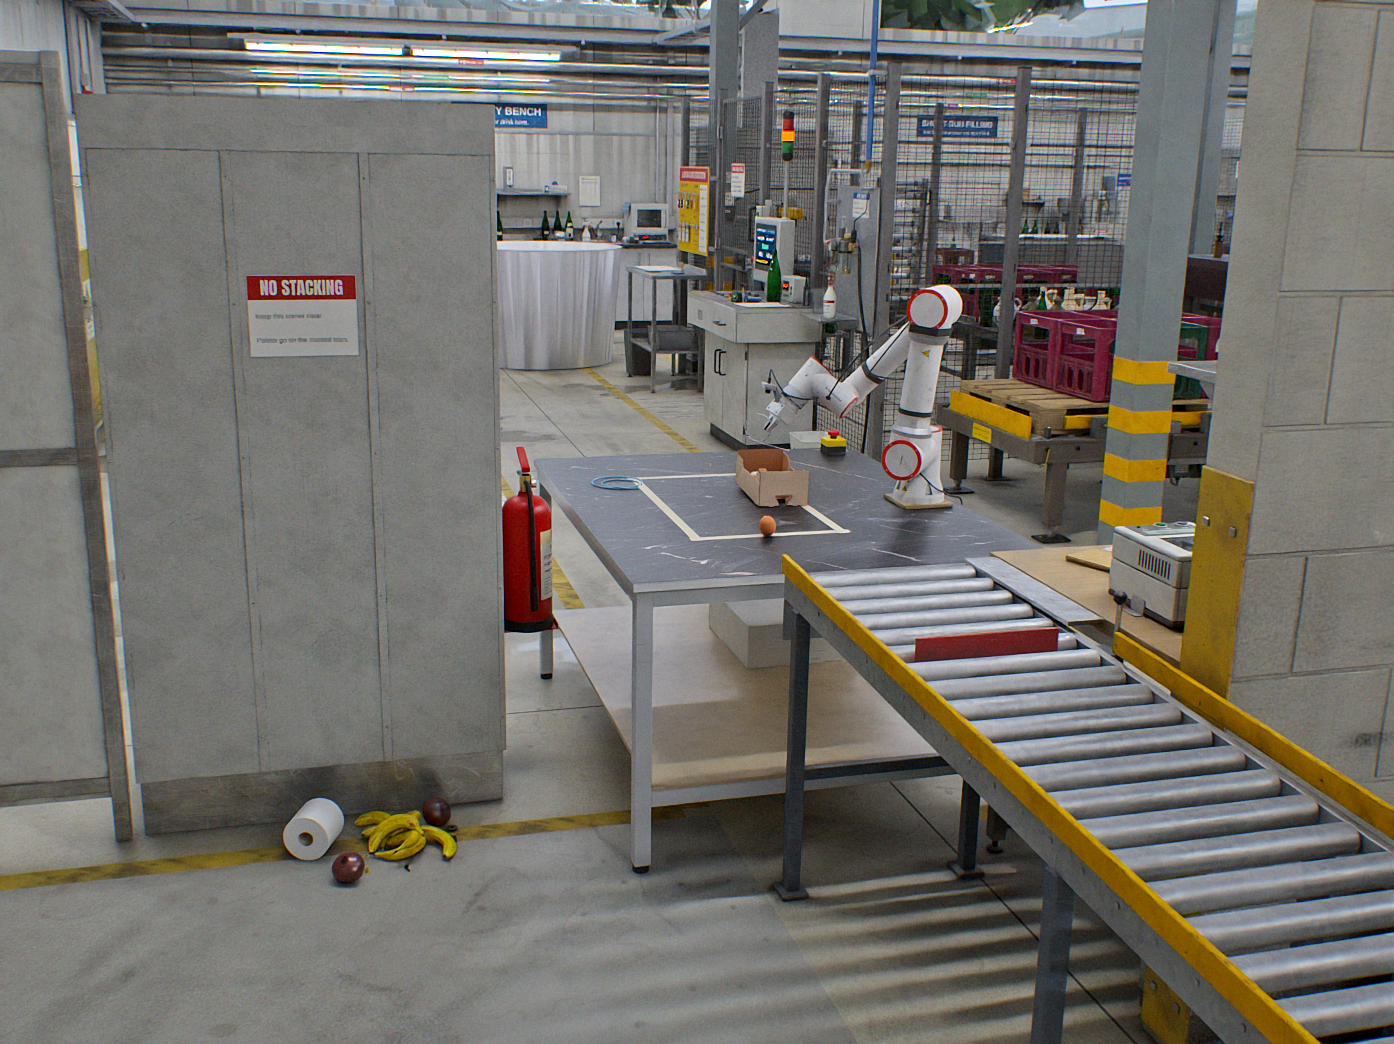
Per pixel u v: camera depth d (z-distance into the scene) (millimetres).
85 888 3394
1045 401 6756
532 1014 2925
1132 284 5562
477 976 3057
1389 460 2543
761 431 8429
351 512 3591
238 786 3697
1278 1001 1723
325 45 13584
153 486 3446
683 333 10864
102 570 3449
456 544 3685
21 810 3789
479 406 3610
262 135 3312
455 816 3799
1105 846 2149
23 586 3419
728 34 10925
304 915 3291
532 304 11712
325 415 3513
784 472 4044
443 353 3552
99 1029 2849
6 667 3456
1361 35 2313
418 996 2981
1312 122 2329
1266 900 2013
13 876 3444
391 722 3760
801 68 15256
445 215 3469
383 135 3383
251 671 3625
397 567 3658
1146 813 2189
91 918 3261
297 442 3511
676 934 3238
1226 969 1717
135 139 3243
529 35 14105
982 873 3525
